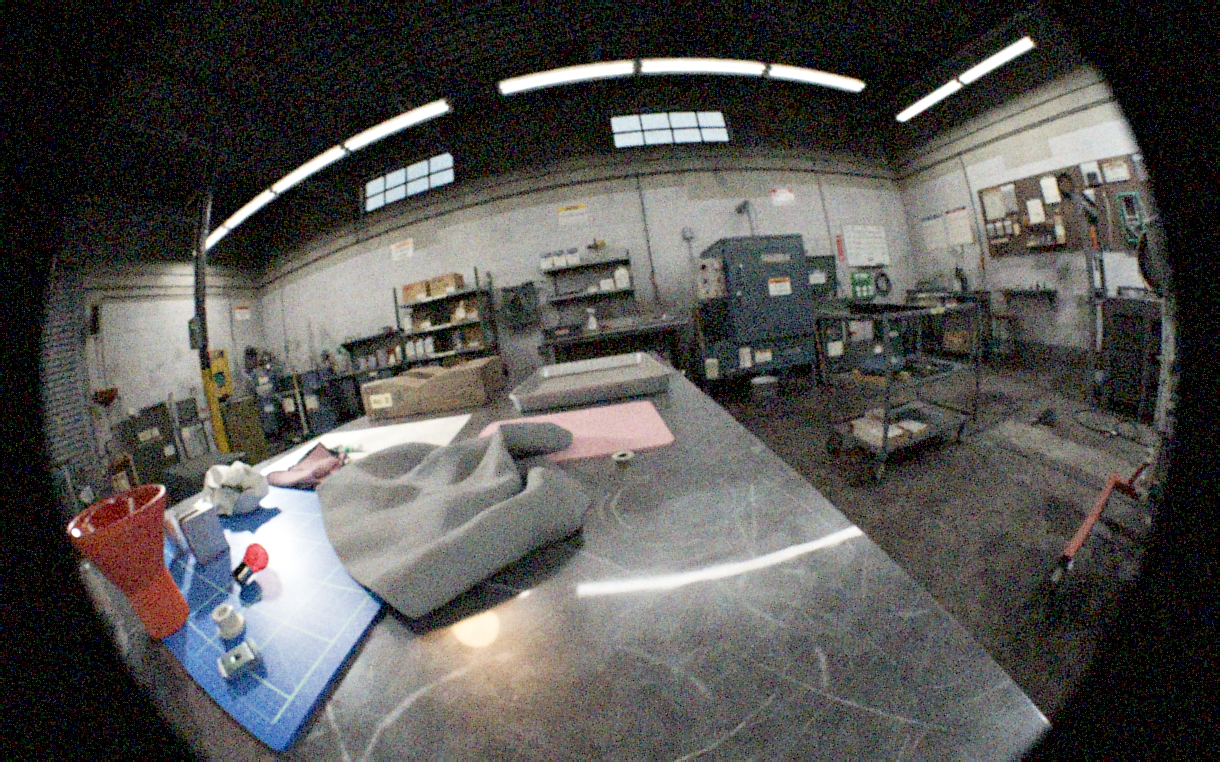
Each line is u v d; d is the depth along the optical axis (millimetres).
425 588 158
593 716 93
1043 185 1305
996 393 1891
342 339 4332
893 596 111
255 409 2464
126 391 1337
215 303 3189
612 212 4107
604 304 4253
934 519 1016
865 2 1615
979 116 1851
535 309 4159
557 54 2947
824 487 1603
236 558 158
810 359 3372
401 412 756
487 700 100
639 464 351
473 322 3987
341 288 4238
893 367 1497
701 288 3369
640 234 4138
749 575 166
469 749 72
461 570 175
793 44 2132
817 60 2935
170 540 116
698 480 295
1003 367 2392
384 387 745
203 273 1594
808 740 60
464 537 190
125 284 1263
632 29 2638
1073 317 1314
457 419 654
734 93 3845
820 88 3570
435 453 376
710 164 4005
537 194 4083
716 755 67
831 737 57
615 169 4034
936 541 893
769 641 116
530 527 214
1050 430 1020
